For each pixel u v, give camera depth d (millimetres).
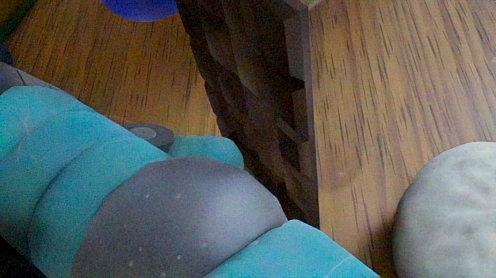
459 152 176
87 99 264
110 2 225
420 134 214
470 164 168
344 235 190
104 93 264
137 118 248
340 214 196
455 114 218
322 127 225
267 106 147
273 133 157
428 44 248
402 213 162
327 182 206
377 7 272
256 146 189
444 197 159
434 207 156
